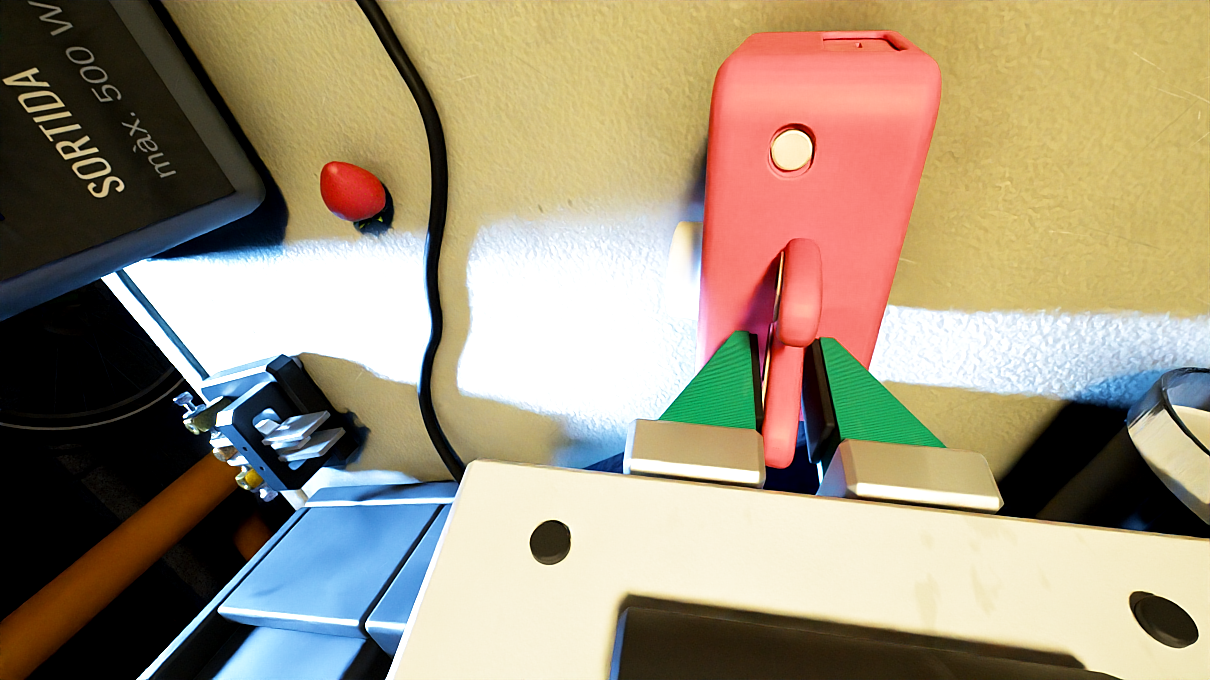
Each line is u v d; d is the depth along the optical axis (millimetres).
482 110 206
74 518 2261
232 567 2452
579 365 258
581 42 183
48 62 176
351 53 209
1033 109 157
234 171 225
